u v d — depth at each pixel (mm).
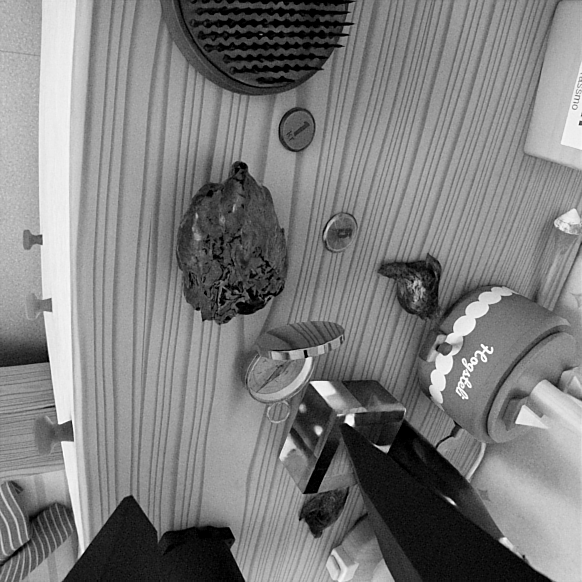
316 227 237
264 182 210
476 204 296
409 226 273
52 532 741
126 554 64
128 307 204
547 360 298
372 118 225
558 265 366
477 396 296
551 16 256
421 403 375
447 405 327
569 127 263
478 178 286
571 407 288
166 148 181
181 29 154
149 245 196
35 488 736
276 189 215
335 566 394
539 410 306
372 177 242
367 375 319
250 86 175
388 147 238
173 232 199
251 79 173
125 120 169
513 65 258
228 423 269
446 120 250
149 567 69
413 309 294
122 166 176
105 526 67
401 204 261
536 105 279
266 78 176
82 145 166
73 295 193
